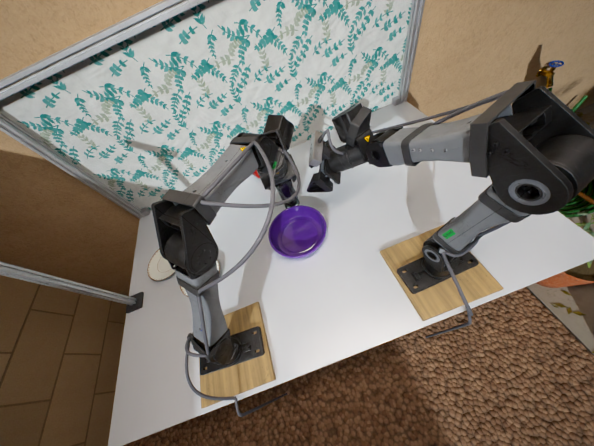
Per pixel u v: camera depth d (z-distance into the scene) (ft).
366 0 2.227
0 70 1.915
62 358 3.683
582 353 3.102
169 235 1.249
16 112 2.073
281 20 2.146
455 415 3.111
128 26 1.808
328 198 2.646
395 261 2.016
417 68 3.102
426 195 2.330
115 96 2.210
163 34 1.971
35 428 3.082
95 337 4.296
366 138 1.583
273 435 3.514
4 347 3.116
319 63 2.549
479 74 3.504
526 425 2.895
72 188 2.913
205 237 1.199
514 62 3.531
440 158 1.071
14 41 1.815
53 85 2.008
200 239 1.172
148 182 3.058
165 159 2.877
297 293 2.139
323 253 2.288
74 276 4.240
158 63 2.115
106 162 2.678
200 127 2.698
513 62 3.525
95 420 3.764
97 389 3.976
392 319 1.818
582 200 4.049
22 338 3.327
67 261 3.886
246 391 1.819
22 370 3.192
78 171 2.584
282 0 2.037
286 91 2.679
